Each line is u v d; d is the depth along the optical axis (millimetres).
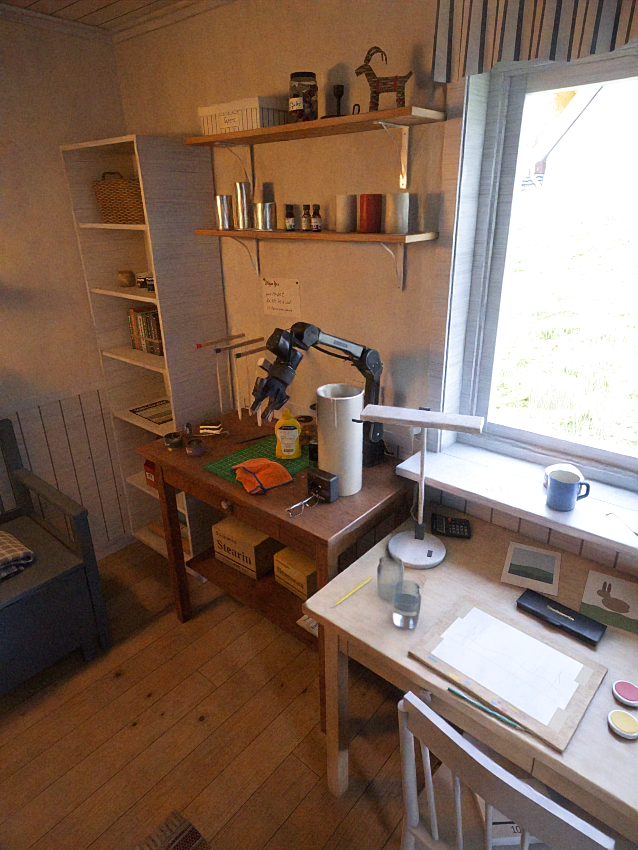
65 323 2461
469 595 1467
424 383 1825
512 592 1475
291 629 2009
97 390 2655
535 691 1171
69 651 2161
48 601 2038
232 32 1912
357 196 1776
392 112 1403
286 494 1754
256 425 2306
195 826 1653
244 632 2375
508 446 1823
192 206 2141
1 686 1979
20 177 2192
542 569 1562
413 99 1559
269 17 1794
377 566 1589
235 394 2530
